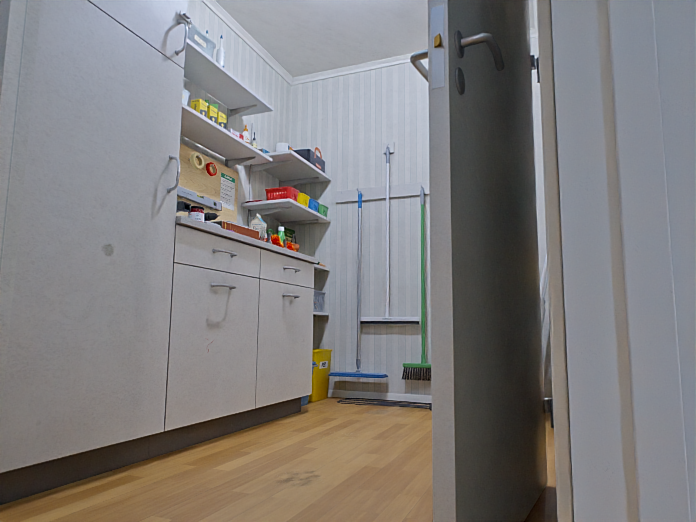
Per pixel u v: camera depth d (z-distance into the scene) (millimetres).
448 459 818
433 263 870
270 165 3380
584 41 407
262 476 1614
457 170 911
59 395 1422
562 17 416
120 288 1638
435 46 914
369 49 3580
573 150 400
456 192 898
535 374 1467
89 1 1572
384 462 1802
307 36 3429
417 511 1314
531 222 1549
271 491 1464
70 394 1454
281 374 2584
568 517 392
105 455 1640
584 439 372
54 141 1438
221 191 3071
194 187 2839
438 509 817
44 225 1399
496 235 1143
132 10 1733
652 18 379
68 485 1500
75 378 1471
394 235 3547
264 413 2545
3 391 1237
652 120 370
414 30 3348
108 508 1312
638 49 380
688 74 375
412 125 3599
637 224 365
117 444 1686
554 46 415
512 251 1283
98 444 1537
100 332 1559
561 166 401
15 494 1363
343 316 3618
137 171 1726
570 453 398
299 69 3864
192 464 1748
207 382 2031
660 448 343
